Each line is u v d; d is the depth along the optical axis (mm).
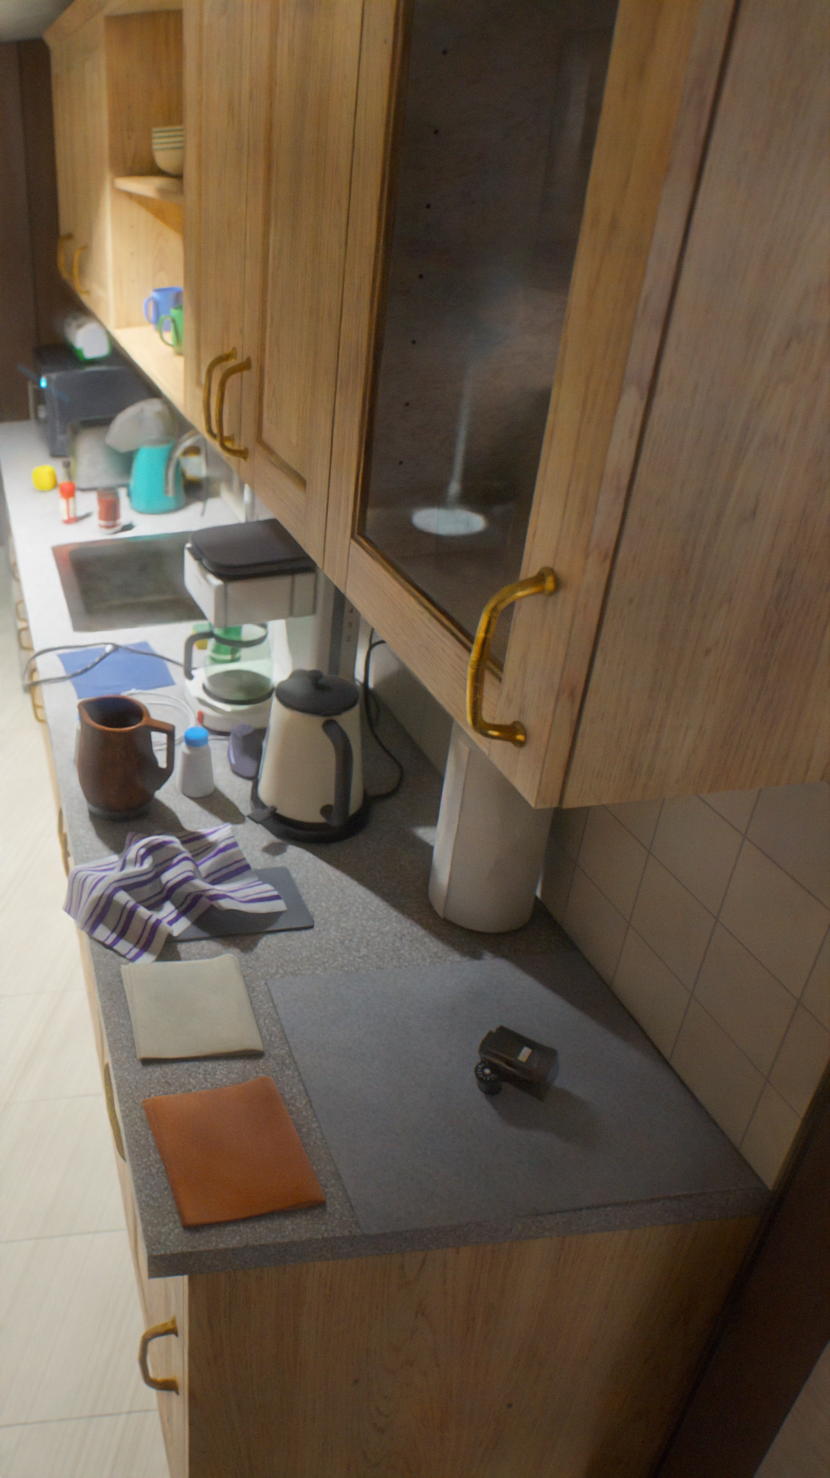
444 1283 1016
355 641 1694
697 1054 1055
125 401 3241
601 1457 1211
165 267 2435
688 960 1054
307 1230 975
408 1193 995
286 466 1247
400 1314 1039
